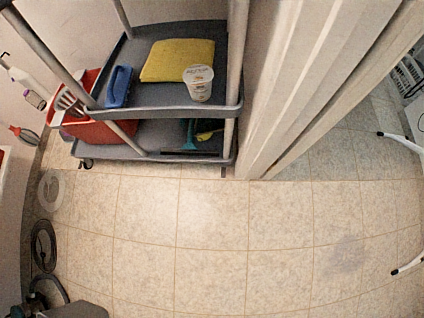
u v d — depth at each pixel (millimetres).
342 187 815
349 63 172
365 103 1001
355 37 135
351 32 122
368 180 822
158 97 406
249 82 489
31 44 163
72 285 648
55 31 445
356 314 569
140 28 490
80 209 796
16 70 436
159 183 843
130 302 645
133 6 438
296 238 744
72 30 469
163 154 730
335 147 891
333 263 689
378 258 668
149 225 777
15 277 521
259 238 752
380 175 827
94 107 375
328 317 587
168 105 397
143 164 876
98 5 402
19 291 511
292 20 143
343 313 584
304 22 136
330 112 281
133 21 497
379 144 894
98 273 686
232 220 783
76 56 604
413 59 918
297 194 813
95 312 546
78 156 719
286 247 733
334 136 913
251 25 418
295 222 770
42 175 861
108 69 443
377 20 105
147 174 859
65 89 578
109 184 843
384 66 154
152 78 412
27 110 738
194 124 764
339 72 191
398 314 508
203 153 728
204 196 821
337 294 629
